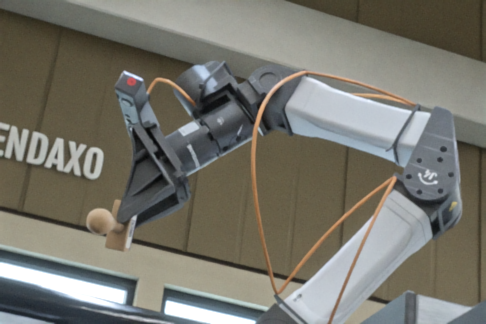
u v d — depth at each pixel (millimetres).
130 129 1402
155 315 916
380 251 1282
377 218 1301
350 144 1397
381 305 7026
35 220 6466
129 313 907
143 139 1395
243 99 1424
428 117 1343
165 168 1400
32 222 6455
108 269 6495
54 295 892
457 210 1331
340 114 1385
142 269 6569
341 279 1276
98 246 6534
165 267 6625
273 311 1266
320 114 1389
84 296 904
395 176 1308
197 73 1462
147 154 1396
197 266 6700
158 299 6524
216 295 6664
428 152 1306
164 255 6655
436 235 1327
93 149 6728
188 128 1416
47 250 6415
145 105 1446
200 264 6712
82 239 6518
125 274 6525
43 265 6443
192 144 1404
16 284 886
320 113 1390
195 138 1406
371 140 1364
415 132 1337
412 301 767
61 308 889
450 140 1307
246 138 1430
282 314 1262
